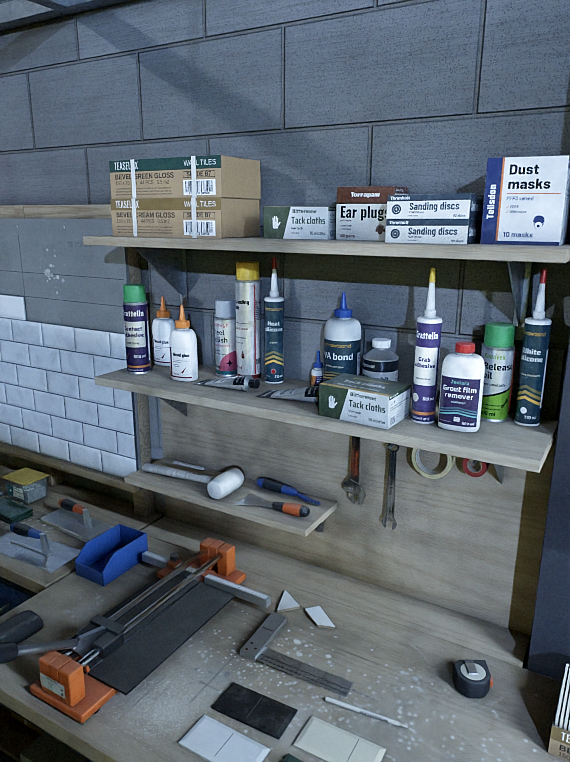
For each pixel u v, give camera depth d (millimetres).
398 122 1290
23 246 1908
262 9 1390
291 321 1537
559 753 1067
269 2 1377
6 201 1995
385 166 1325
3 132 1928
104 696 1172
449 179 1262
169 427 1823
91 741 1099
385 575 1546
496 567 1386
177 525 1868
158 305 1755
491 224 1090
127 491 1937
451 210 1094
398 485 1469
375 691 1217
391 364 1329
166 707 1175
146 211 1426
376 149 1327
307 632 1389
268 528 1712
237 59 1450
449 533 1428
